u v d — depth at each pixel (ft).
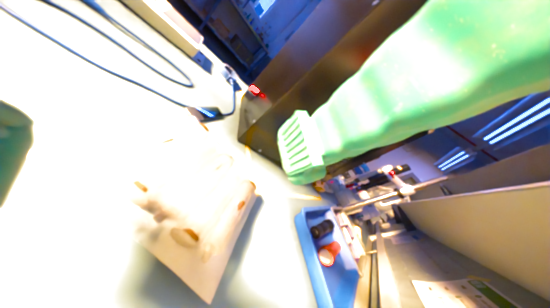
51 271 0.234
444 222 1.442
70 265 0.250
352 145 0.193
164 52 0.760
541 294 0.776
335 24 0.632
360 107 0.174
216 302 0.390
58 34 0.412
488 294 0.907
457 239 1.390
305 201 1.298
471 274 1.151
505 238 0.780
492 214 0.765
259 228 0.662
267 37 10.031
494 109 5.488
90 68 0.434
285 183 1.148
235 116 1.042
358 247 1.797
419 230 2.895
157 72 0.642
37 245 0.236
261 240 0.635
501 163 1.667
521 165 1.486
